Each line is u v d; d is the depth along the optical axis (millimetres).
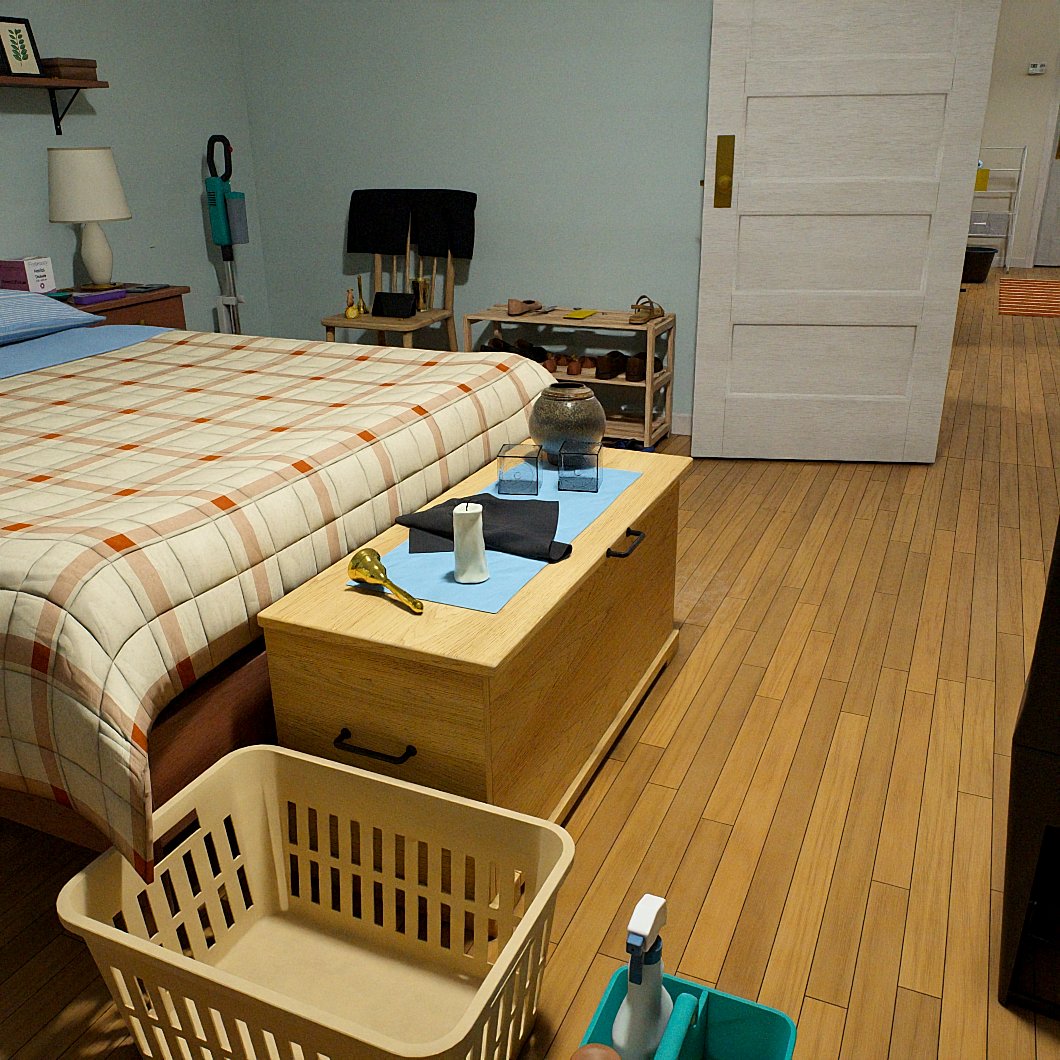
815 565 2665
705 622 2363
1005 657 2186
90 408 2020
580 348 3896
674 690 2076
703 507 3090
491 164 3784
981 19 2923
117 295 3177
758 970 1378
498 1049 1156
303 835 1437
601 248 3721
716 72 3065
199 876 1356
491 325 4022
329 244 4203
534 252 3836
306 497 1577
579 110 3575
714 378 3421
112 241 3602
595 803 1728
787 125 3105
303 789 1415
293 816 1548
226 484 1501
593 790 1763
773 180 3163
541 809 1577
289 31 3937
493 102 3696
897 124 3065
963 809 1699
